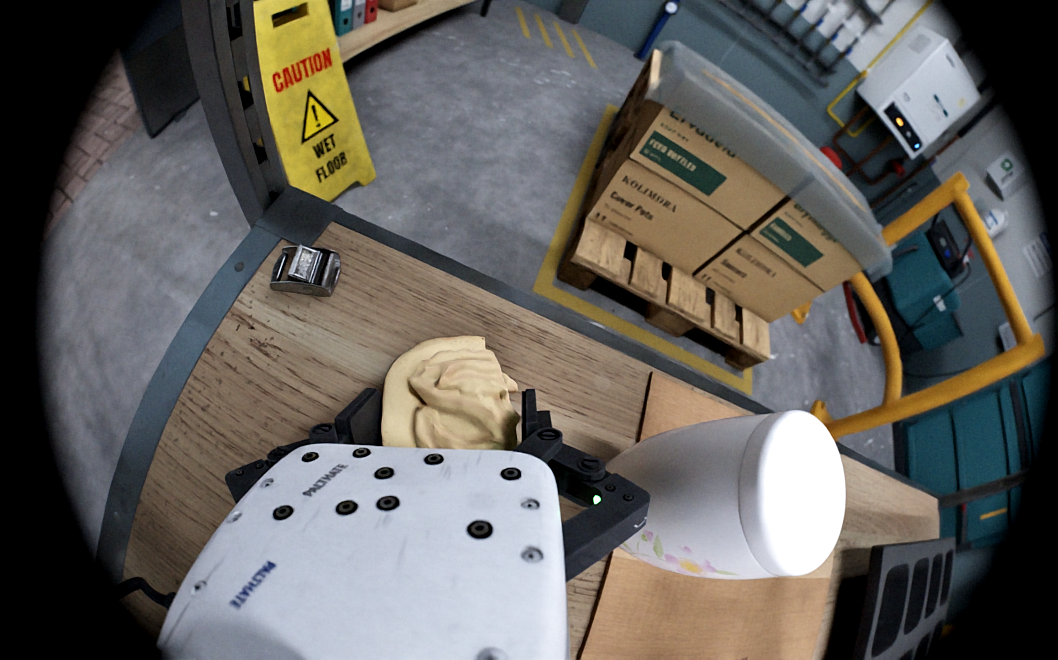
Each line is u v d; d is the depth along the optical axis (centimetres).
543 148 136.9
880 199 242.9
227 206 80.4
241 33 10.9
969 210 70.5
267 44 46.9
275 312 19.5
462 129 126.0
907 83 132.6
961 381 68.2
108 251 57.0
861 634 18.6
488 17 185.8
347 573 5.6
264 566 5.2
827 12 143.5
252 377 17.4
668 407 26.5
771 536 8.8
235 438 15.6
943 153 176.8
